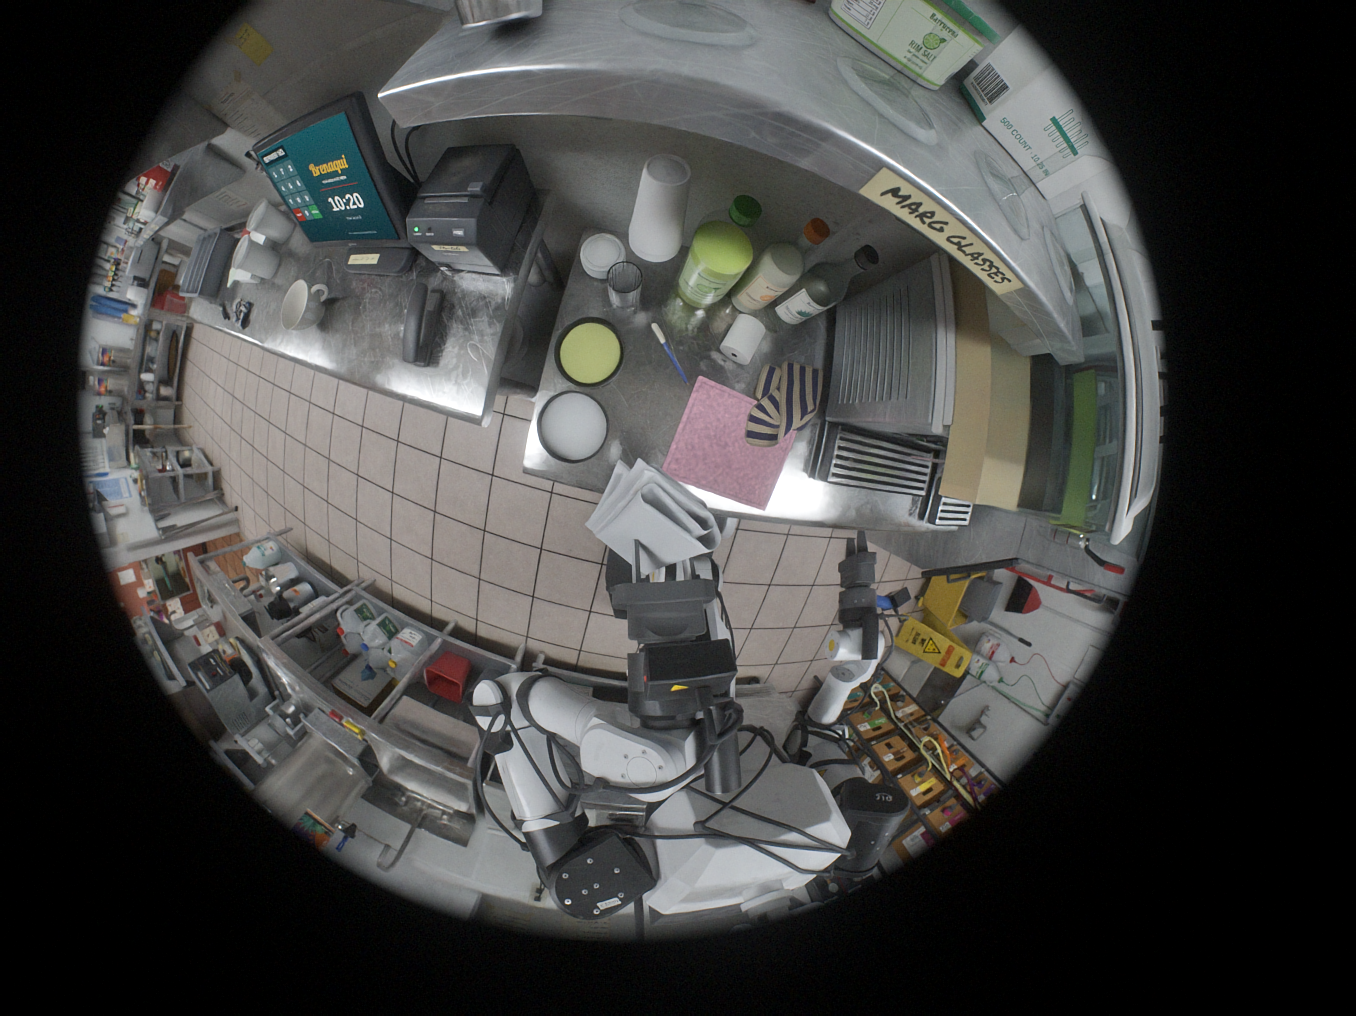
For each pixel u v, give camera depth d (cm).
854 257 34.2
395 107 9.2
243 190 36.7
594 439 60.2
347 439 136.6
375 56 17.4
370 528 134.3
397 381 47.5
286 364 139.2
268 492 134.5
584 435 60.2
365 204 31.8
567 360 60.2
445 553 133.7
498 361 49.7
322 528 133.7
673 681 15.0
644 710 18.9
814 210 40.1
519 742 20.8
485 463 136.1
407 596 132.1
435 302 47.2
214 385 139.1
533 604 132.5
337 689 68.6
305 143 20.1
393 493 135.4
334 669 81.7
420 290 42.4
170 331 117.4
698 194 46.5
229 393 138.7
